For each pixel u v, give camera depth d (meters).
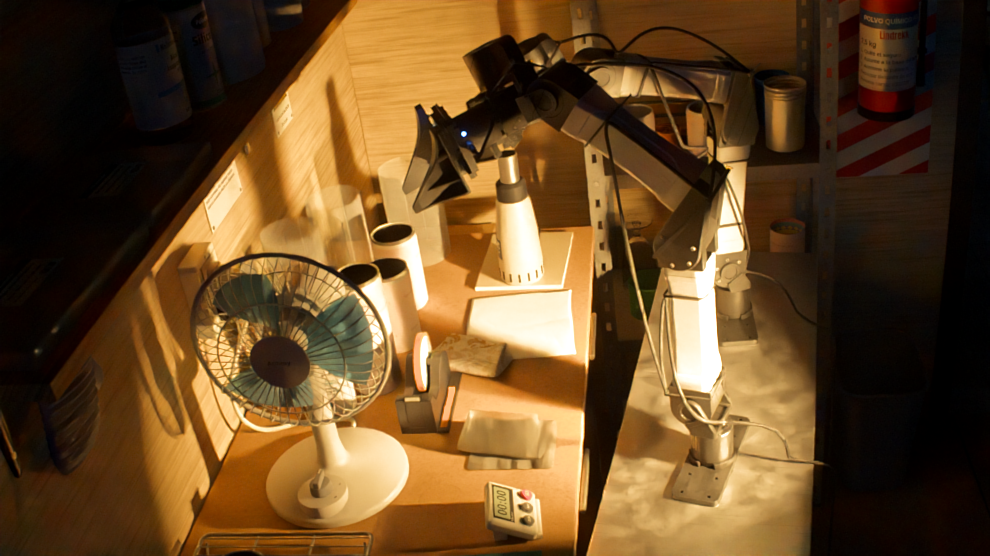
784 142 2.107
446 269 2.010
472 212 2.556
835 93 1.980
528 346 1.747
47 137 1.148
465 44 2.340
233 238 1.682
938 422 2.718
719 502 1.472
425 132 1.414
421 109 1.398
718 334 1.815
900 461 2.468
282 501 1.455
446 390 1.660
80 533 1.167
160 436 1.389
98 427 1.229
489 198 2.533
